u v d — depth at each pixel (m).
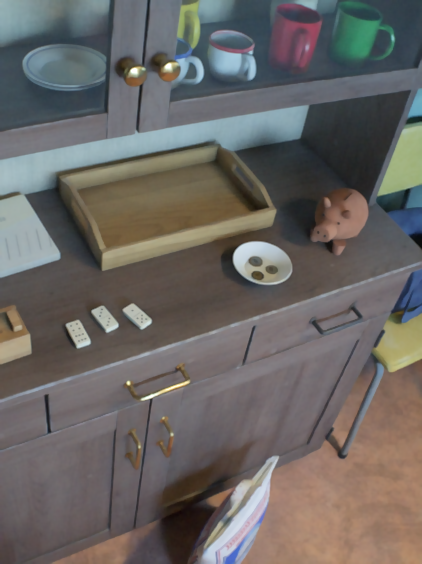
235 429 1.510
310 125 1.516
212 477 1.654
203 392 1.294
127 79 0.834
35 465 1.198
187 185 1.364
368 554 1.757
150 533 1.719
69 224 1.247
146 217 1.278
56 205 1.279
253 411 1.488
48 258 1.165
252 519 1.486
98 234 1.160
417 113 1.732
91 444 1.241
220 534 1.388
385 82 1.129
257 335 1.238
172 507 1.654
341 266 1.274
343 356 1.517
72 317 1.094
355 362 1.558
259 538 1.752
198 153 1.398
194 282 1.189
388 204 1.983
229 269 1.224
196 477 1.604
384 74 1.113
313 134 1.515
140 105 0.919
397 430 2.058
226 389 1.347
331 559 1.735
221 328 1.125
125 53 0.845
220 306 1.158
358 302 1.346
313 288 1.221
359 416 1.831
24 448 1.126
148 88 0.903
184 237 1.219
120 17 0.804
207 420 1.406
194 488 1.650
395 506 1.870
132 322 1.105
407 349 1.693
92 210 1.270
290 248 1.288
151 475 1.453
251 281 1.211
